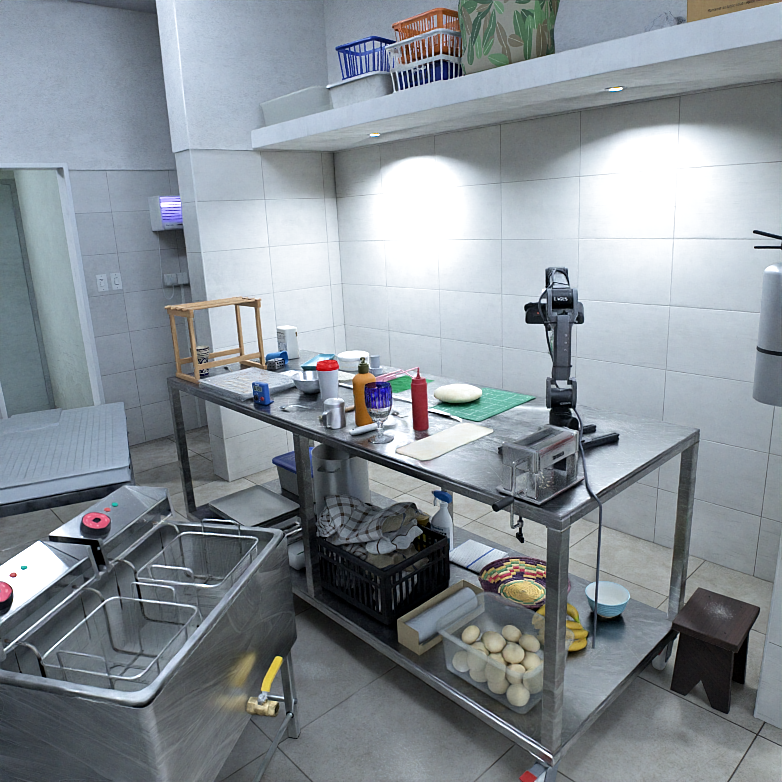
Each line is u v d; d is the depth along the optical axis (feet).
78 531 5.297
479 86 7.999
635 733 6.177
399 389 8.440
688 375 8.816
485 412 7.258
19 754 4.148
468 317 11.601
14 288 17.169
